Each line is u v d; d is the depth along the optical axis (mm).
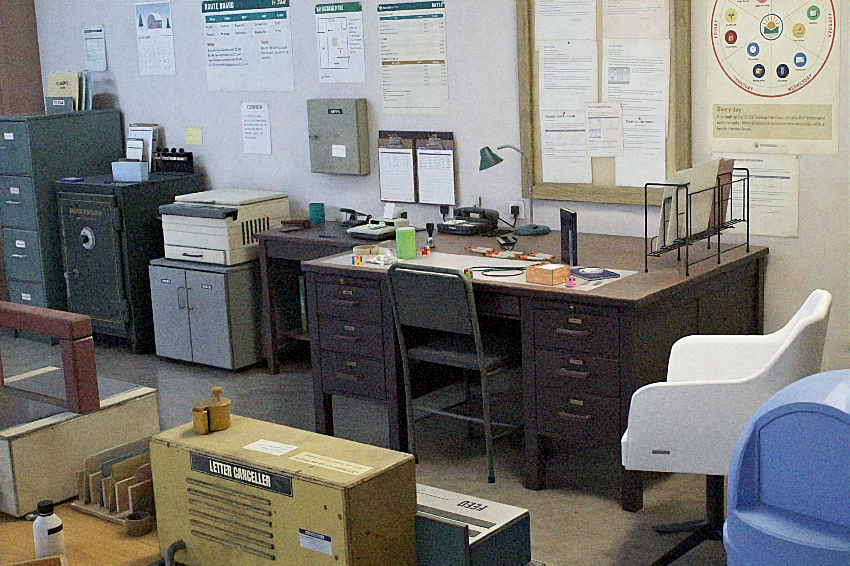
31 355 7090
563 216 4933
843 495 2204
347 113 6318
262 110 6810
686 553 4081
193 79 7109
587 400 4472
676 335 4591
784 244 5101
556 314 4485
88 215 6893
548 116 5663
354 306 5093
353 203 6527
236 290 6434
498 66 5806
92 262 6951
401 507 2008
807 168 4980
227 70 6920
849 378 2256
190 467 2118
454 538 1993
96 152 7418
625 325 4315
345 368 5191
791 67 4940
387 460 2000
